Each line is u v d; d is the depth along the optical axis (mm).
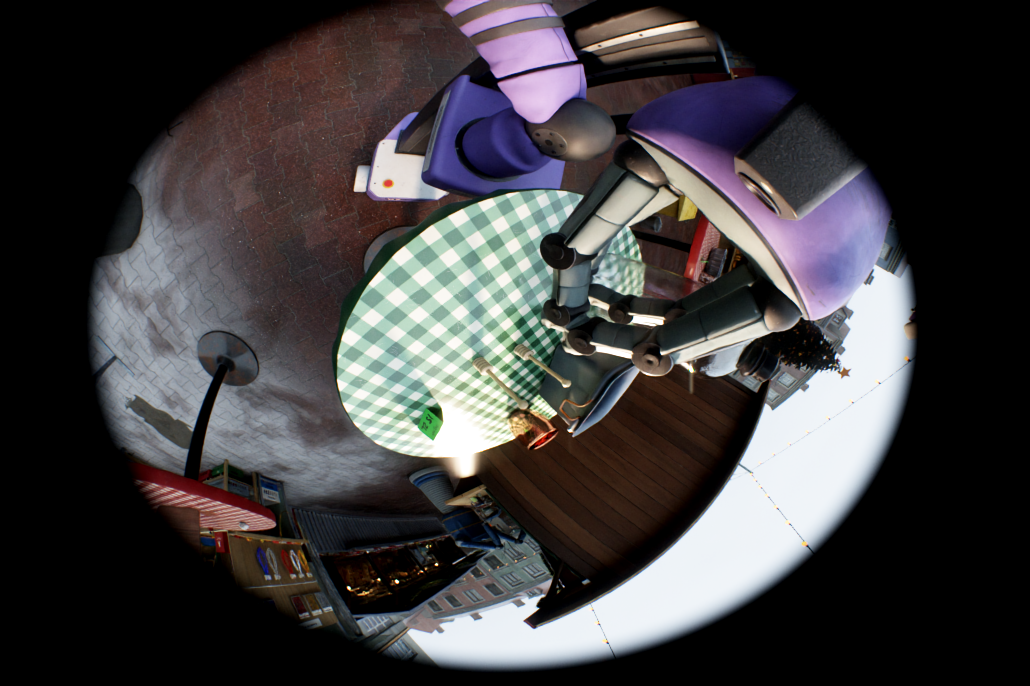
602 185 55
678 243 1082
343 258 960
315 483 1583
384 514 3130
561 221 276
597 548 696
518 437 451
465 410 391
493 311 300
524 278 298
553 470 1295
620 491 1043
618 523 831
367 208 887
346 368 223
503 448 1502
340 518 2144
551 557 1750
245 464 926
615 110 1097
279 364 977
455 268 237
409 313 236
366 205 875
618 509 925
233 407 805
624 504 946
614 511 921
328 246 881
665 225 2587
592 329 98
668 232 2749
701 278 960
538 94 119
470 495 1259
